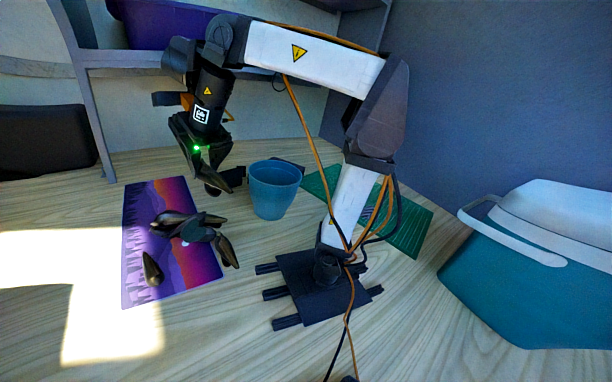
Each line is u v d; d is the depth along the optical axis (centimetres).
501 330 39.9
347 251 36.4
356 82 22.9
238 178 82.3
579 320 31.9
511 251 37.0
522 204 34.8
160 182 79.6
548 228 32.4
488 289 41.4
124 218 59.9
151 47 60.9
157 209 65.8
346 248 36.1
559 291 32.6
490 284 41.0
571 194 38.3
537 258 33.2
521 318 37.0
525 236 34.8
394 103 21.6
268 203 61.2
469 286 45.3
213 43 23.3
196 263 50.6
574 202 33.8
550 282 33.2
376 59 20.7
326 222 37.8
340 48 21.8
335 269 40.1
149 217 62.0
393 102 21.5
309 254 54.8
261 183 57.1
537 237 33.5
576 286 31.3
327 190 33.2
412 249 64.0
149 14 54.1
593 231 29.4
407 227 74.4
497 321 40.4
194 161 35.1
